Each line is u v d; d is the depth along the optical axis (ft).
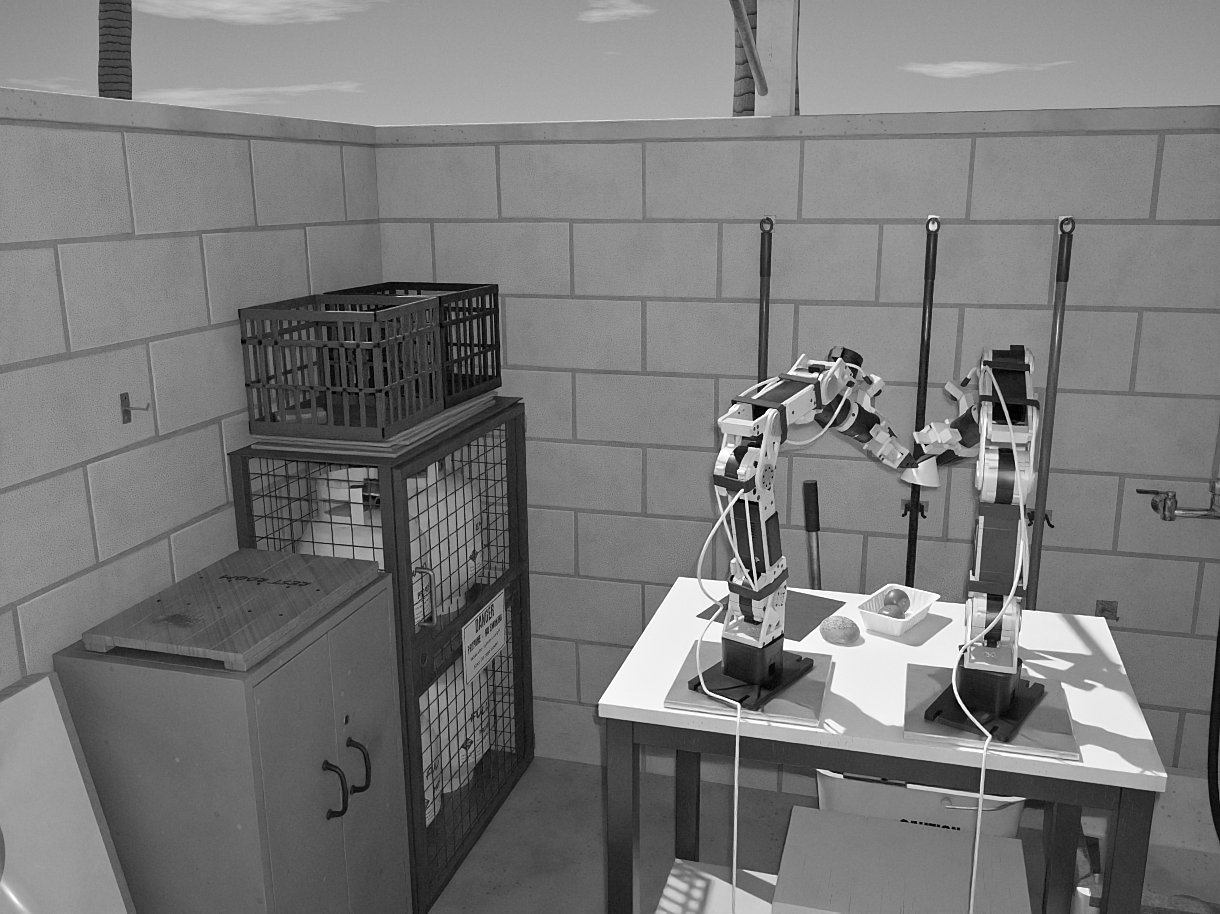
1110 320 8.349
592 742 10.572
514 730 10.797
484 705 9.865
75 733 6.206
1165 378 8.336
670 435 9.579
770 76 8.704
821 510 9.359
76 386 6.423
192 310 7.407
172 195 7.133
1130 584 8.785
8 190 5.860
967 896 6.111
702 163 8.927
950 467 8.966
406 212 9.773
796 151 8.696
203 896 6.437
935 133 8.352
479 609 9.032
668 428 9.568
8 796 5.737
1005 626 5.383
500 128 9.299
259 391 7.907
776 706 5.596
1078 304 8.385
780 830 9.555
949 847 6.563
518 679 10.399
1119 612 8.863
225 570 7.338
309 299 8.503
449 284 9.538
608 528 9.965
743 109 16.352
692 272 9.171
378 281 9.904
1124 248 8.200
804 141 8.666
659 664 6.191
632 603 10.084
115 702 6.259
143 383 6.979
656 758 10.409
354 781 7.261
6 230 5.862
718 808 9.899
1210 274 8.081
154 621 6.482
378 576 7.538
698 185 8.980
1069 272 8.348
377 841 7.644
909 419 8.959
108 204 6.581
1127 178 8.081
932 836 6.674
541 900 8.642
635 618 10.113
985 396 5.404
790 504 9.429
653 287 9.297
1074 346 8.467
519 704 10.465
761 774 10.137
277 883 6.418
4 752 5.753
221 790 6.194
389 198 9.787
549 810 9.886
